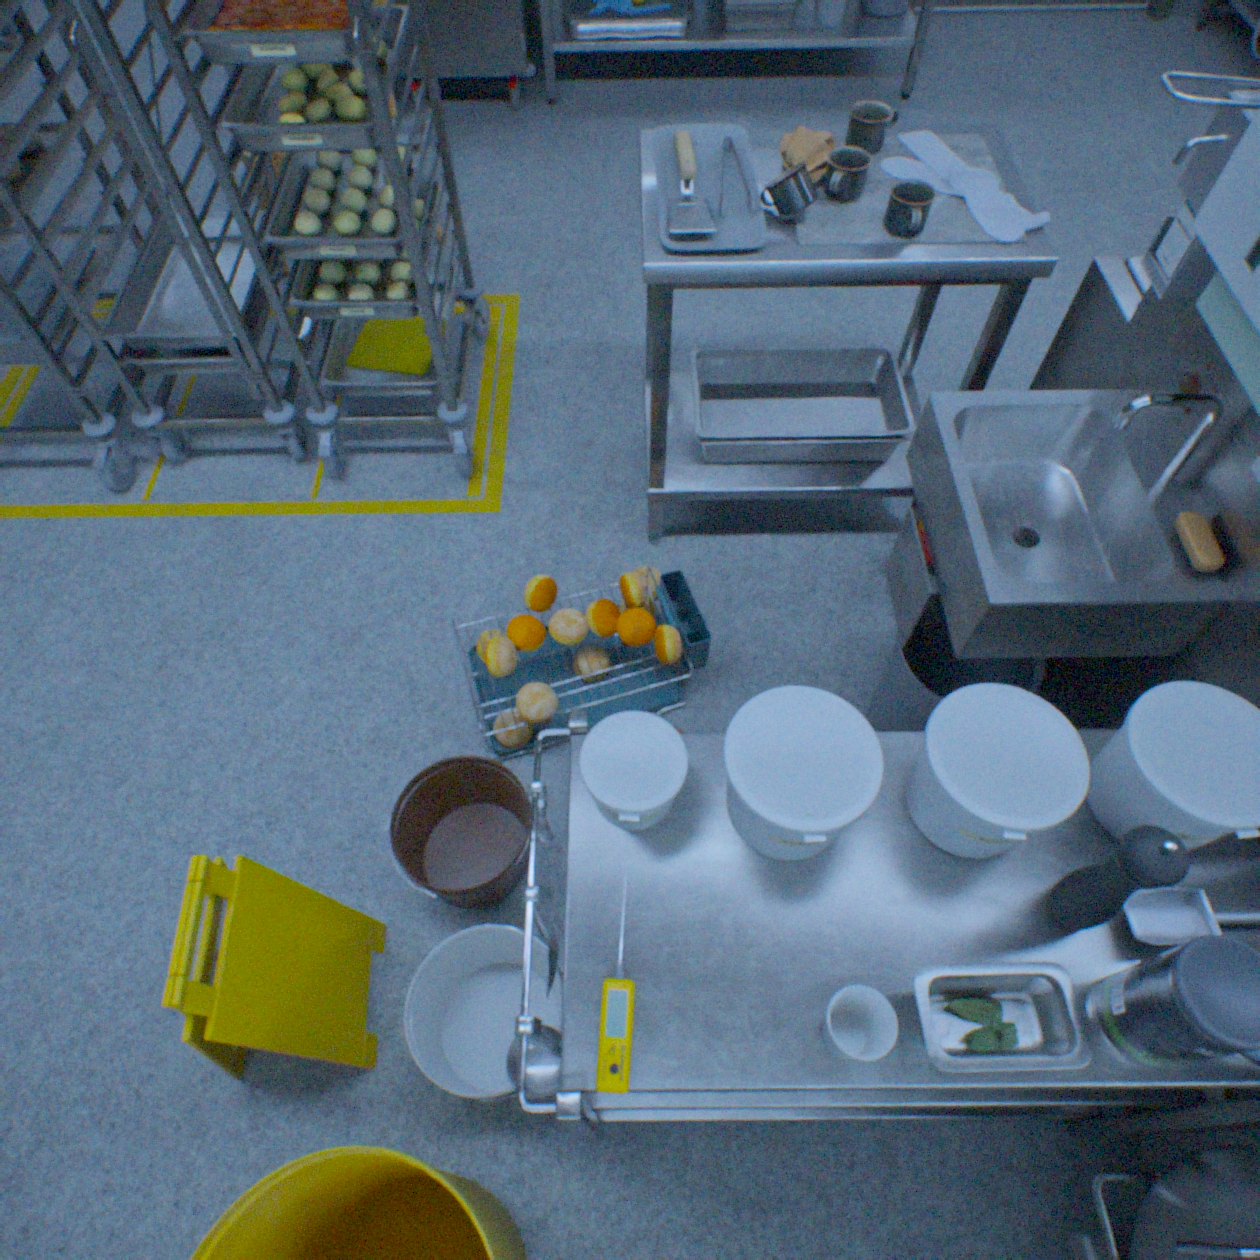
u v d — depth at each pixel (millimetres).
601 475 2457
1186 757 1002
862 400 2263
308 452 2520
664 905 1070
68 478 2475
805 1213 1506
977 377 1840
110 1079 1633
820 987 1016
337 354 2359
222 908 1387
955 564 1303
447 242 3059
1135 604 1184
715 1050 981
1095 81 3646
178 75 1606
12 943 1771
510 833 1883
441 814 1887
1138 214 3118
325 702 2068
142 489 2449
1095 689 1530
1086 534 1397
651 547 2313
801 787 988
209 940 1312
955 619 1305
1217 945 861
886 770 1165
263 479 2464
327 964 1543
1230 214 1003
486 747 1898
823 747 1015
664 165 1759
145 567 2297
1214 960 853
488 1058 1642
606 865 1098
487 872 1836
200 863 1262
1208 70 3685
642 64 3774
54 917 1799
